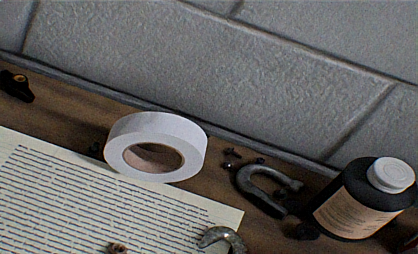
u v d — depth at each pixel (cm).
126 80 99.5
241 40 89.7
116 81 100.1
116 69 98.3
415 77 87.8
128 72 98.2
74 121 95.1
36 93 96.4
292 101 95.5
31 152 89.5
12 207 83.4
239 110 99.0
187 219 89.5
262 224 92.5
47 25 95.0
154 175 90.5
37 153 89.7
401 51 85.3
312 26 85.5
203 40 91.0
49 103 95.9
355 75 89.8
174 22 89.9
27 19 95.4
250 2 84.9
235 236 88.1
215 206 92.2
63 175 88.6
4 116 92.2
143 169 90.1
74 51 97.5
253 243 90.0
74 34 95.2
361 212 89.0
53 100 96.5
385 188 87.3
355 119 95.8
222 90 96.9
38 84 97.6
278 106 96.8
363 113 94.6
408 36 83.5
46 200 85.4
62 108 96.0
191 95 98.9
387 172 87.8
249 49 90.5
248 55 91.2
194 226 89.1
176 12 88.6
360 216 89.6
